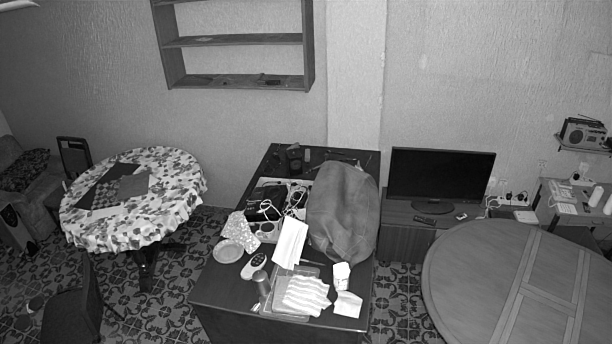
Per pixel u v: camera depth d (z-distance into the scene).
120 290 2.577
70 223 2.151
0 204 2.527
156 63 2.534
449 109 2.308
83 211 2.262
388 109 2.406
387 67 2.232
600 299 1.460
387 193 2.511
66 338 1.696
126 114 2.883
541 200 2.560
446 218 2.433
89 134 3.121
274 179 2.180
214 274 1.609
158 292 2.577
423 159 2.301
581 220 2.078
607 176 2.286
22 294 2.458
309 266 1.639
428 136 2.461
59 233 3.117
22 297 2.432
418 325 2.286
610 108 1.987
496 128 2.307
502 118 2.253
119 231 2.092
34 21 2.473
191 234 3.119
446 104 2.292
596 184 2.292
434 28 2.017
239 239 1.753
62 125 3.132
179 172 2.628
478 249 1.856
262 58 2.365
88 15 2.372
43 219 2.913
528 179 2.479
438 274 1.737
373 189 1.923
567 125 2.048
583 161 2.273
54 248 2.940
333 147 2.520
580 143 2.048
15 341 2.088
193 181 2.512
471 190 2.388
